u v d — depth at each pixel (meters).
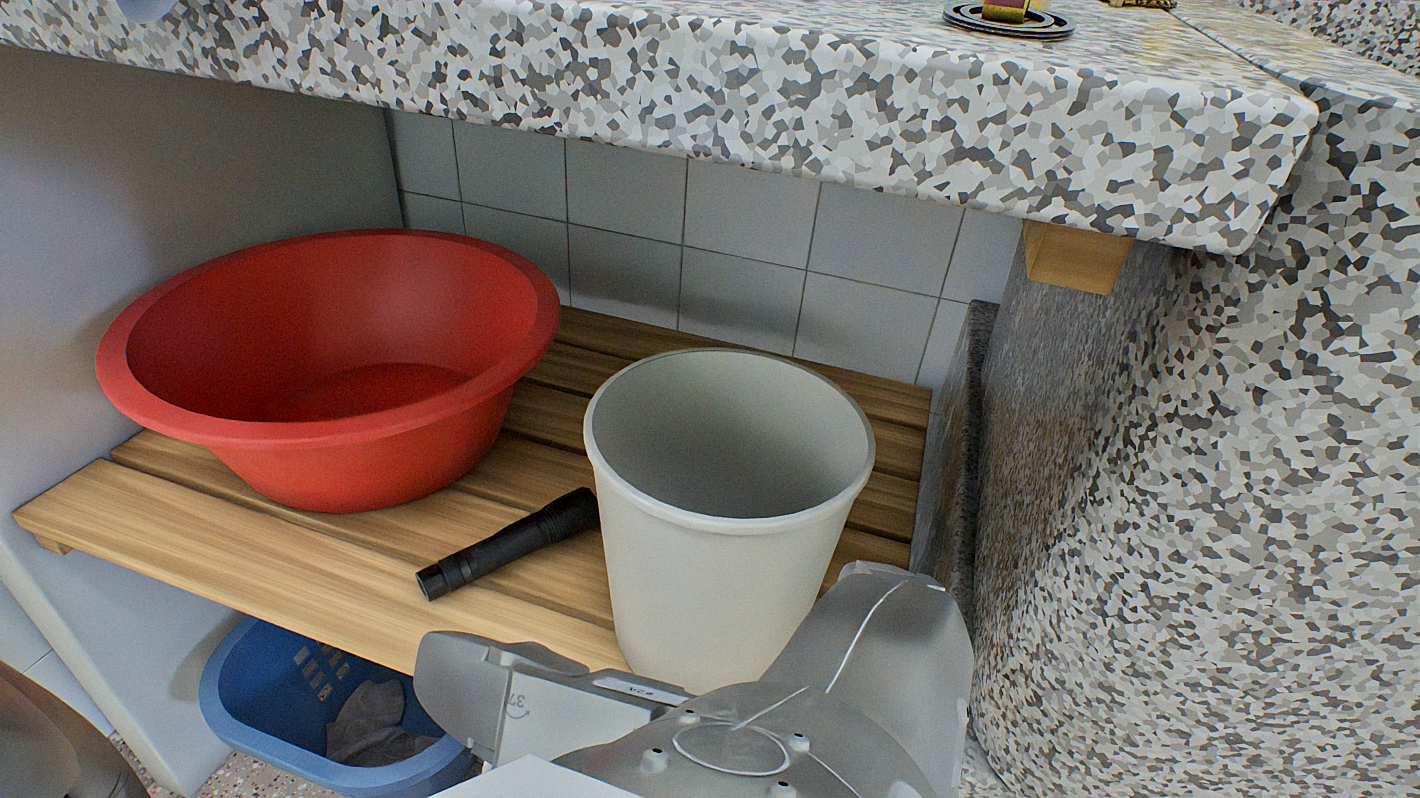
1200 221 0.164
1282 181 0.156
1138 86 0.154
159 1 0.206
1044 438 0.342
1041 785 0.323
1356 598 0.208
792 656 0.149
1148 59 0.175
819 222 0.801
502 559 0.560
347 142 0.833
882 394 0.810
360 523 0.601
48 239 0.563
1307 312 0.181
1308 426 0.191
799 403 0.495
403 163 0.928
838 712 0.115
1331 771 0.250
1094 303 0.303
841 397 0.463
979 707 0.361
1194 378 0.212
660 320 0.937
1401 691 0.222
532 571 0.574
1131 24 0.231
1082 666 0.281
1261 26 0.257
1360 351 0.176
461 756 0.822
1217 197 0.160
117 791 0.337
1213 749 0.262
